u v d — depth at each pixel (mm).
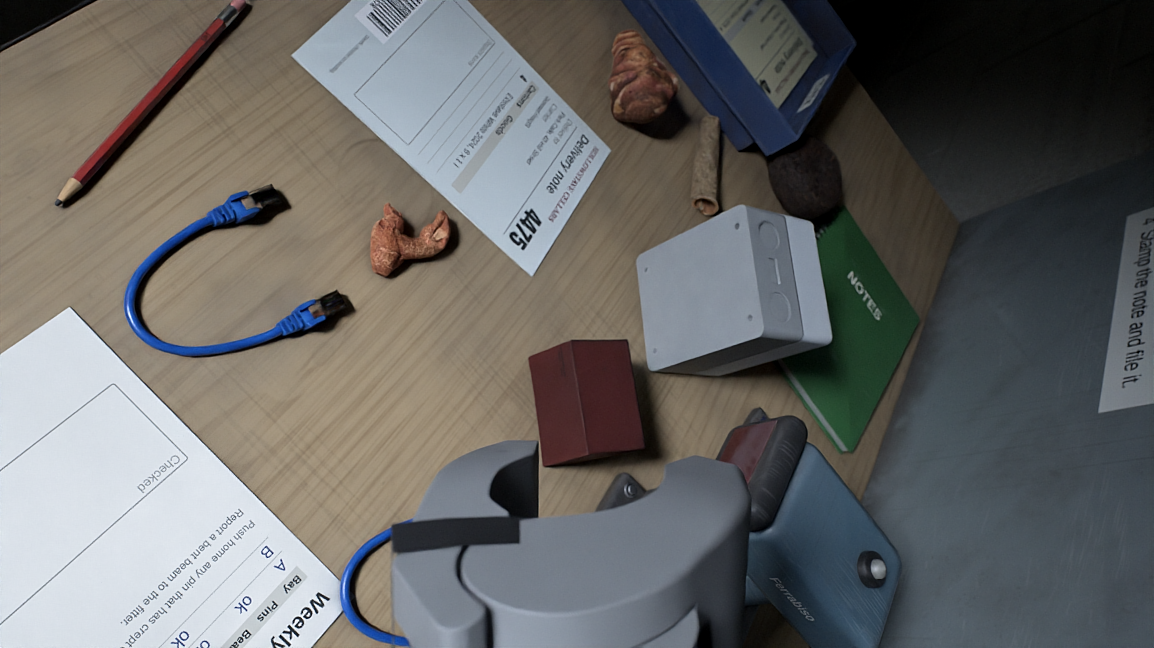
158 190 456
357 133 539
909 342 864
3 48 429
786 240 588
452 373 534
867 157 911
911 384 824
